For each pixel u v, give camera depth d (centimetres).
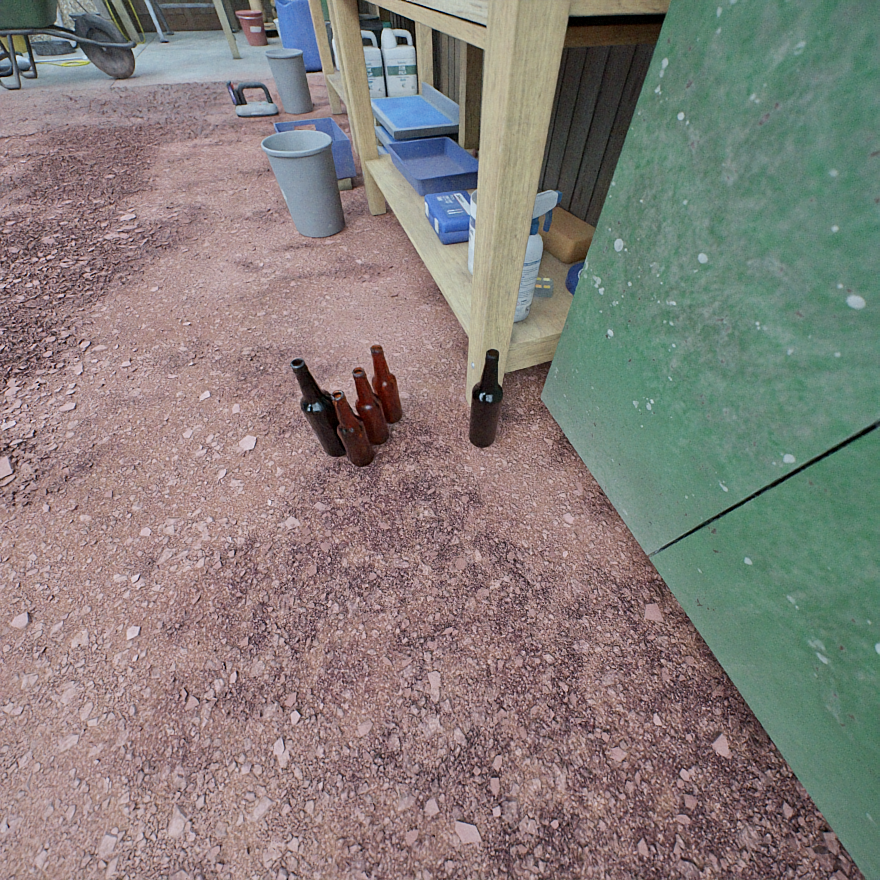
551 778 51.3
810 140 26.8
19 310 115.6
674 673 59.1
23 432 86.6
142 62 359.7
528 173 47.7
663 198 39.3
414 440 86.4
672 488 50.2
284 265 133.2
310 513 75.0
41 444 84.7
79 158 197.4
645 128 39.0
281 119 247.2
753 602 42.9
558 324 80.5
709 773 52.0
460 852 47.0
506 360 77.6
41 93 281.4
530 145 45.1
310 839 47.6
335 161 163.6
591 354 59.0
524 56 37.9
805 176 27.6
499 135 43.5
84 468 80.9
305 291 123.5
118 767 51.5
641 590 66.8
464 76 133.4
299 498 77.2
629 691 57.6
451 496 77.9
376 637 61.7
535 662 59.5
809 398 31.5
